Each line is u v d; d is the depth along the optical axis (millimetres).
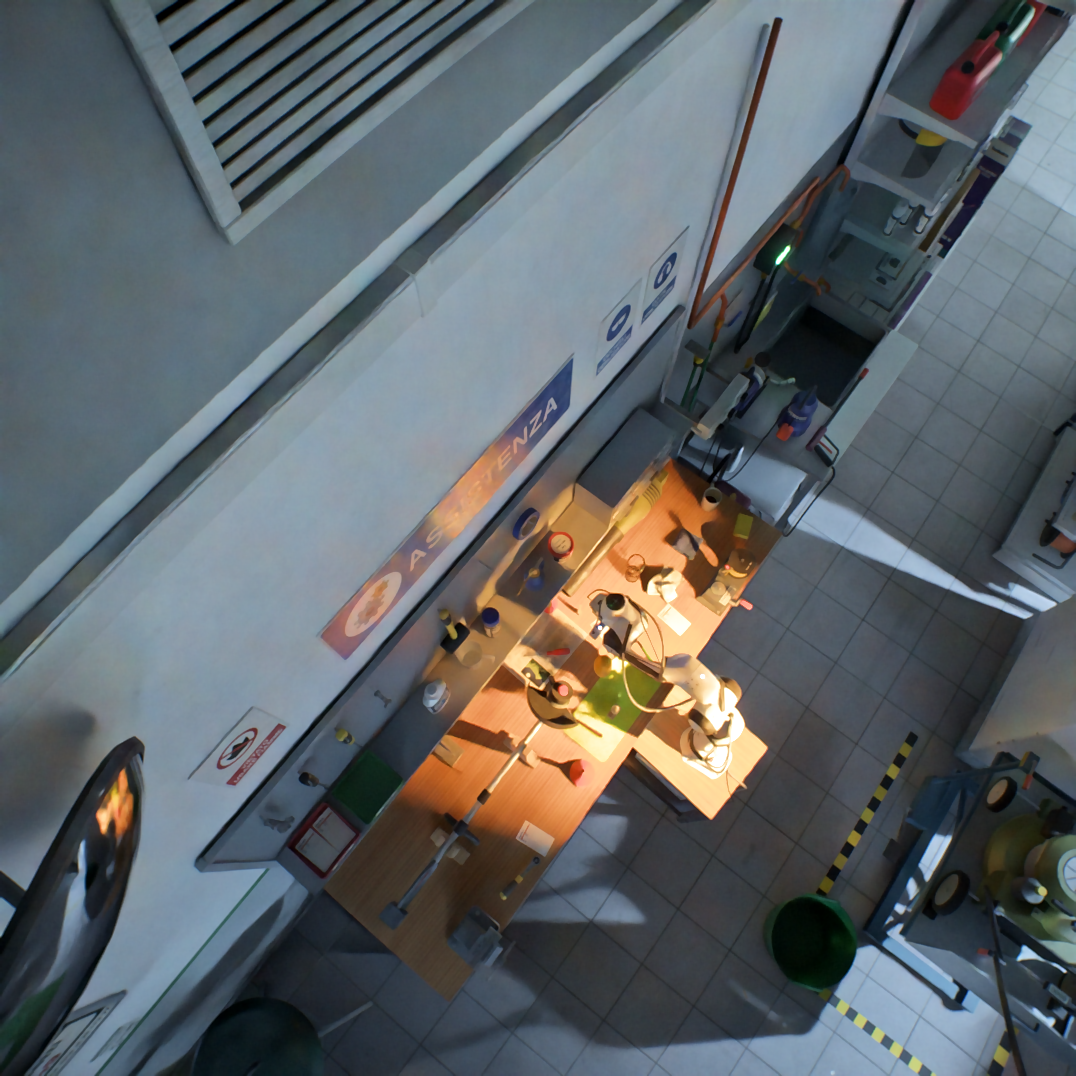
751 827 3855
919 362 4889
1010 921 2966
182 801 1739
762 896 3738
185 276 878
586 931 3671
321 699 2105
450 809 3017
